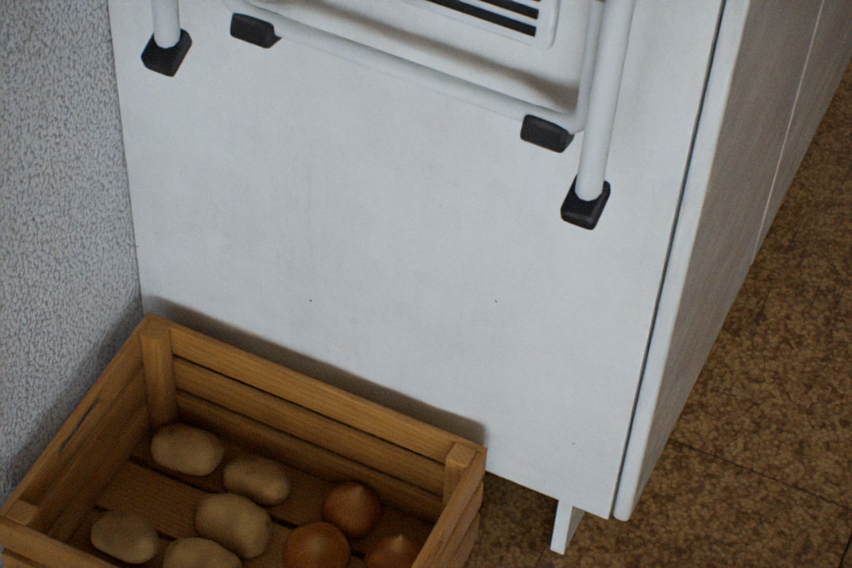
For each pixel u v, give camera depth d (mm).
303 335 1994
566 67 1550
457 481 1947
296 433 2064
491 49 1573
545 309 1787
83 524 2064
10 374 1847
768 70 1686
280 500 2069
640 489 1979
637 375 1797
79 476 2001
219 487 2103
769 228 2406
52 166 1768
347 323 1943
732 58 1471
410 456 2002
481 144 1661
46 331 1888
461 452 1931
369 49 1570
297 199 1832
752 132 1745
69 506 2017
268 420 2070
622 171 1609
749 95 1626
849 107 2555
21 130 1685
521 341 1838
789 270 2361
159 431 2108
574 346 1807
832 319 2313
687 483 2147
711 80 1496
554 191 1664
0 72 1613
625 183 1618
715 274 1894
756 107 1703
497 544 2085
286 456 2107
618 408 1847
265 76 1723
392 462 2021
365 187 1774
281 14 1654
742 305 2321
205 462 2076
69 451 1954
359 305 1912
